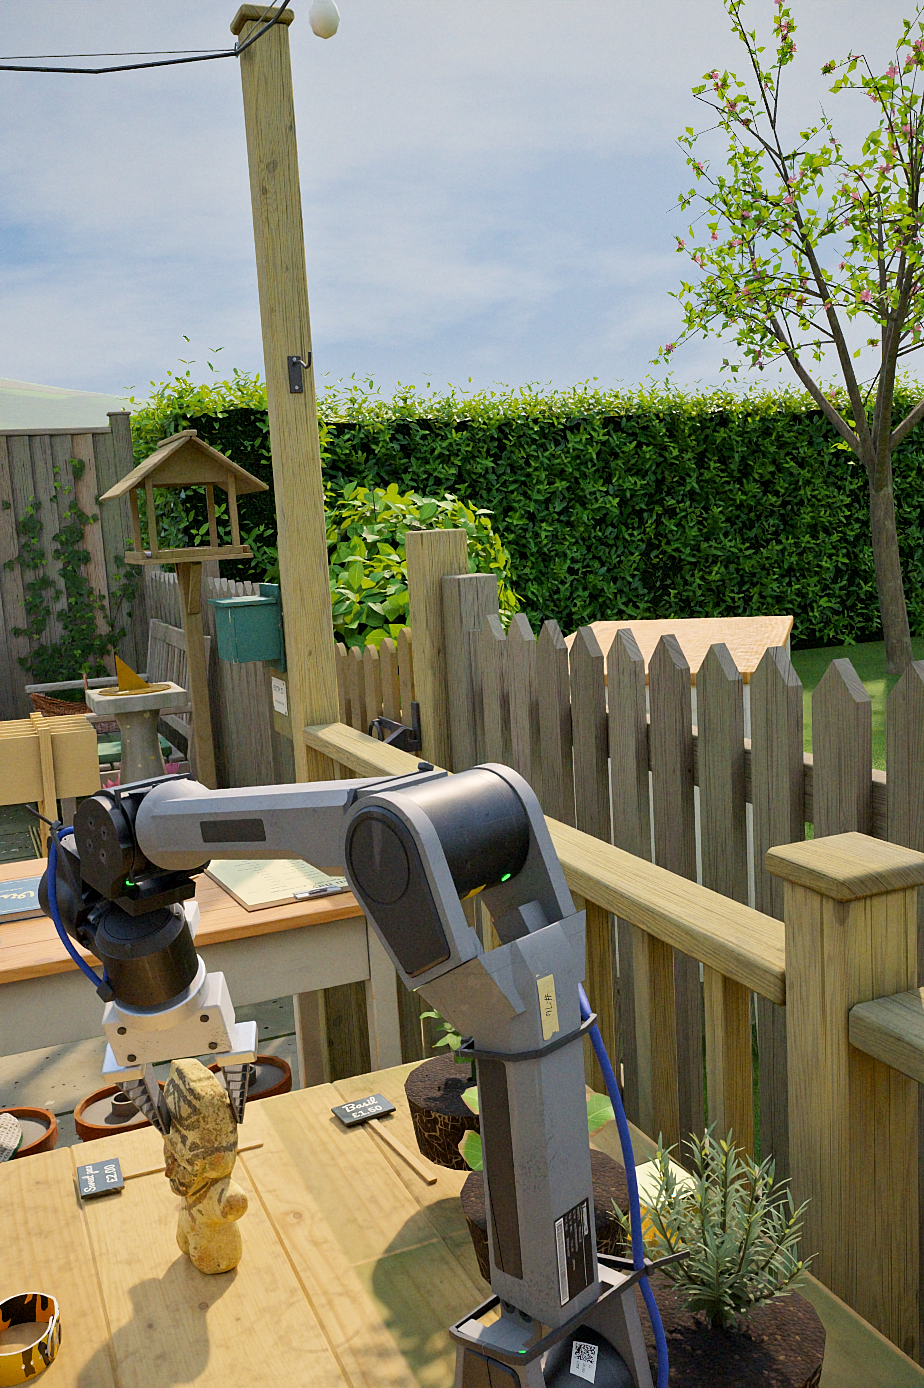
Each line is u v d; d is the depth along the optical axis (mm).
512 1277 563
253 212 2206
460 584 2320
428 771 623
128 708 3744
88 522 5927
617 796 1872
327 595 2279
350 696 2927
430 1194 1012
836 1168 944
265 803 649
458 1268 911
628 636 1813
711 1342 667
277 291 2179
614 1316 597
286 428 2213
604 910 1349
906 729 1283
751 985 1018
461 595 2324
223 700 4616
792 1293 705
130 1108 2051
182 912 804
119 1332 862
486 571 5891
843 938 909
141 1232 982
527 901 597
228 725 4581
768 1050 1578
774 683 1481
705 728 1631
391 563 4873
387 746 2038
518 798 591
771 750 1501
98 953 807
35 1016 1649
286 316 2190
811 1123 967
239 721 4387
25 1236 987
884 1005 903
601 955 1354
